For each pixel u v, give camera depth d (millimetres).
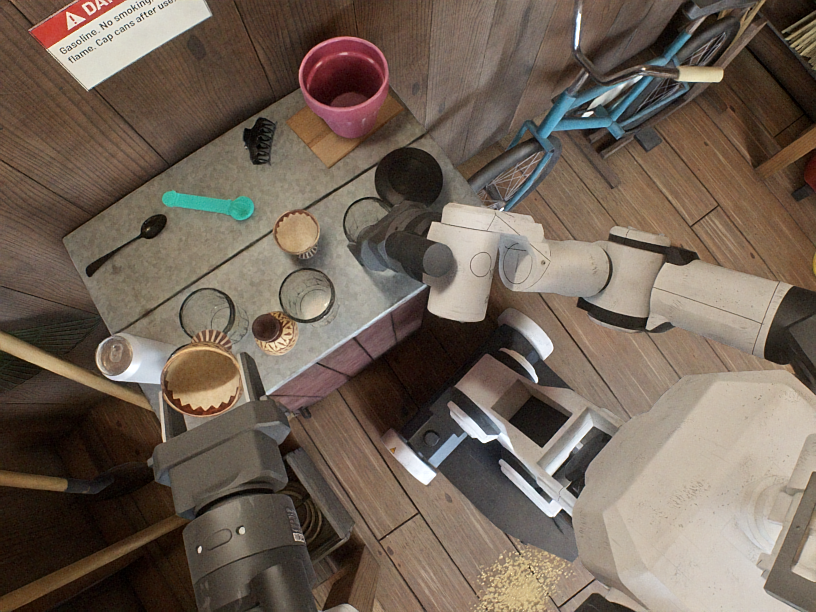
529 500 1404
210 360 473
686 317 577
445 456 1417
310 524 1546
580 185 1780
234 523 341
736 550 385
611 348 1663
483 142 1738
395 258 541
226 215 844
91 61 592
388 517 1552
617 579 411
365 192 853
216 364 475
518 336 1456
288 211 766
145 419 1608
